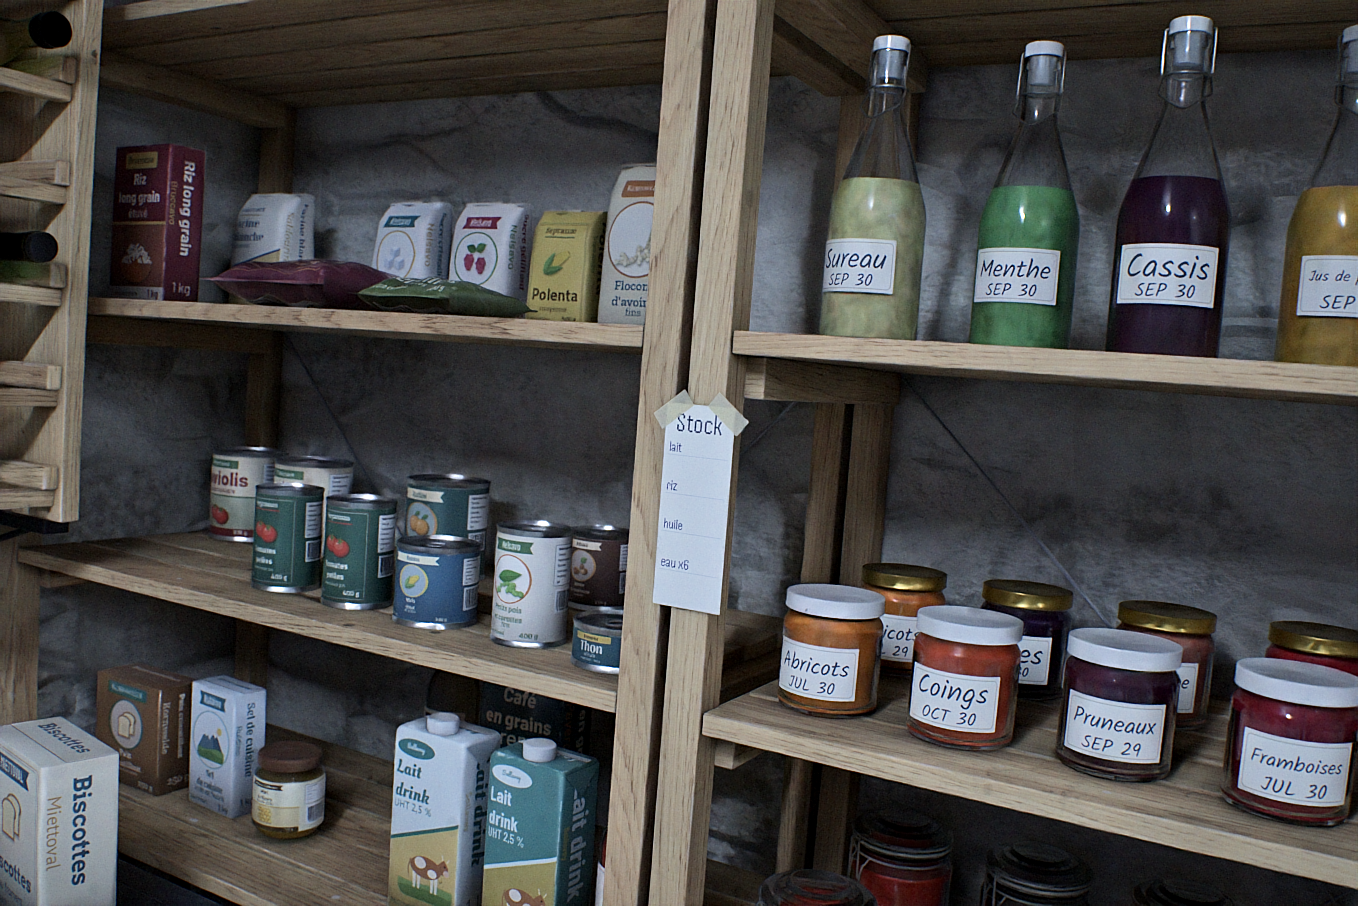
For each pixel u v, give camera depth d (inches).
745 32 34.81
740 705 37.39
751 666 45.50
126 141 59.51
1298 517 41.89
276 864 49.62
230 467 60.08
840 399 41.95
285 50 52.70
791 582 51.87
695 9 35.61
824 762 34.29
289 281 44.33
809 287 51.06
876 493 48.23
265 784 51.49
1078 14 39.59
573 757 43.94
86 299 47.63
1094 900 45.77
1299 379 27.90
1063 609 40.51
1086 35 42.02
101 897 41.60
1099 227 45.03
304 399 66.41
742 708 37.06
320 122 65.26
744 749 37.85
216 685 54.96
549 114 57.57
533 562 42.44
